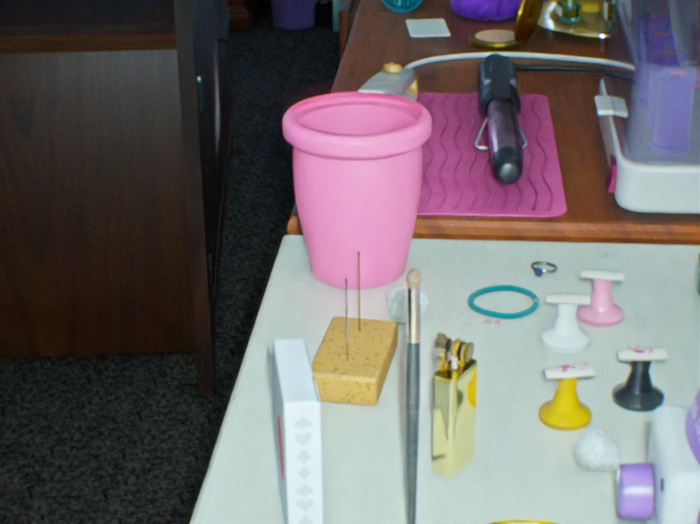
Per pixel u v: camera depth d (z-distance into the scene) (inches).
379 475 31.03
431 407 33.64
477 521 29.42
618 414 33.24
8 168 86.94
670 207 43.37
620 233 43.56
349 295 39.19
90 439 88.98
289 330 37.32
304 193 38.61
